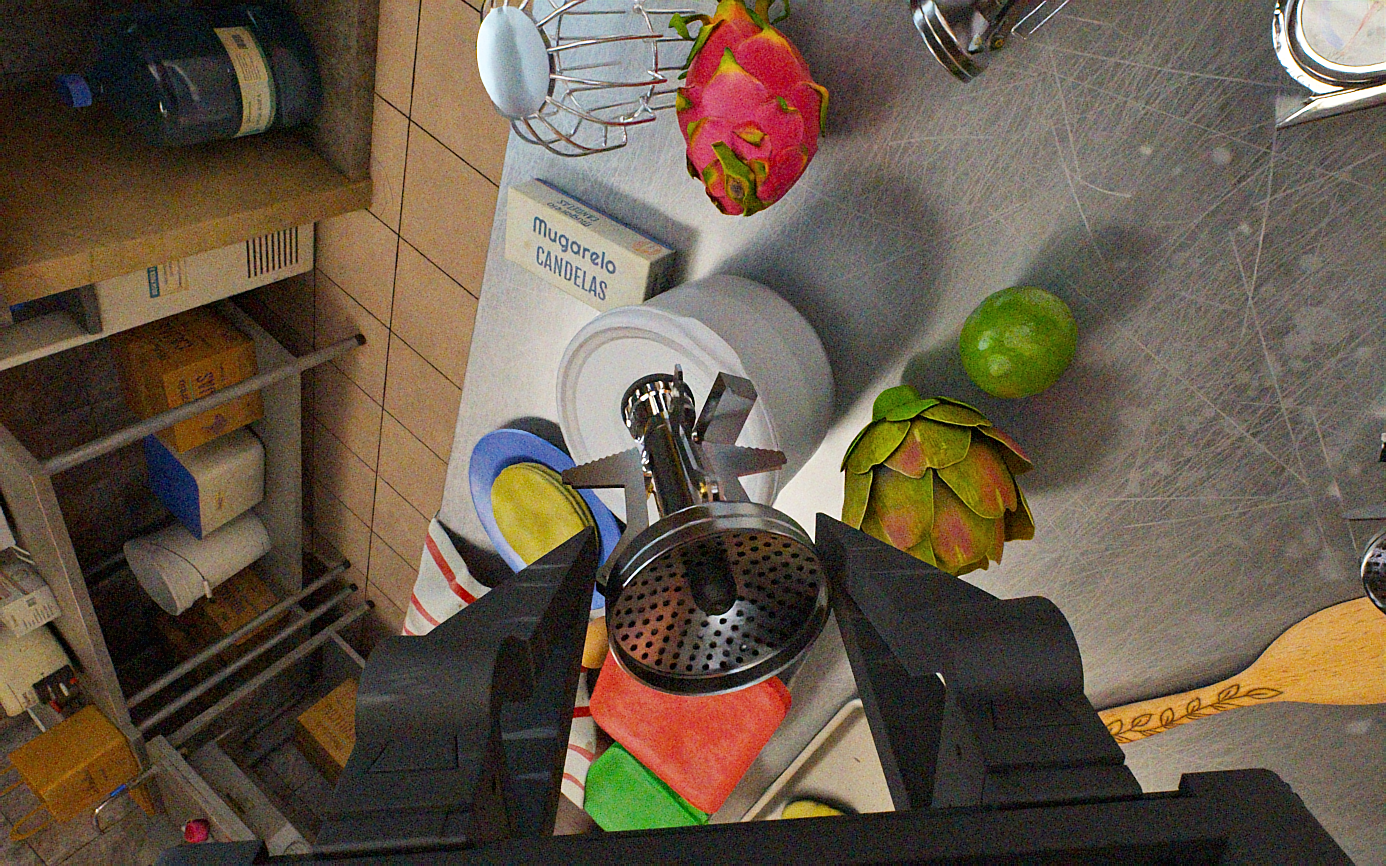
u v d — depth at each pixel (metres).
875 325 0.479
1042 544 0.484
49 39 1.845
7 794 3.045
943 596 0.144
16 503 1.986
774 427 0.424
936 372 0.471
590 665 0.730
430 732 0.115
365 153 2.034
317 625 3.808
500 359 0.688
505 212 0.605
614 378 0.462
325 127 2.008
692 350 0.414
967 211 0.420
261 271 2.253
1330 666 0.410
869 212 0.449
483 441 0.729
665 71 0.479
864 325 0.483
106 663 2.401
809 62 0.430
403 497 2.780
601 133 0.524
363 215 2.184
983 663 0.119
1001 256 0.421
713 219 0.507
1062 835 0.099
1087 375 0.424
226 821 2.626
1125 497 0.443
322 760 3.149
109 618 3.236
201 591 2.807
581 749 0.804
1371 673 0.400
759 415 0.416
